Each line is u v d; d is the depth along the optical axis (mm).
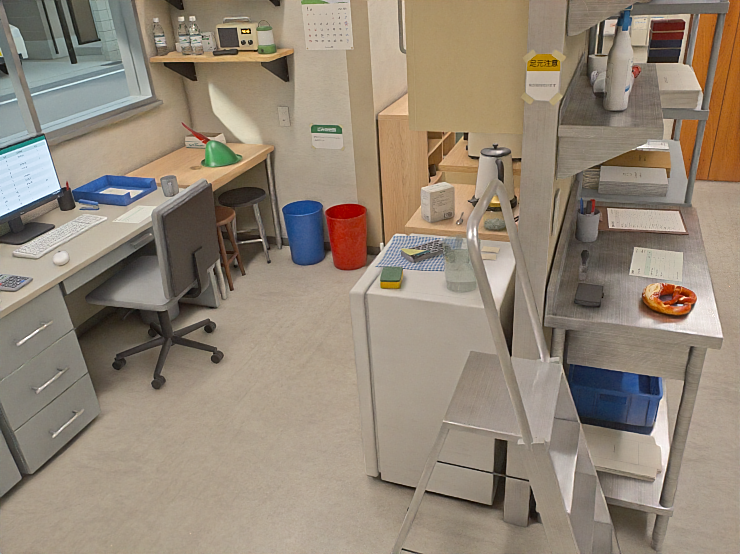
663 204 2458
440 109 1604
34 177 2876
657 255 2038
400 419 2160
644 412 2235
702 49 4535
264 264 4106
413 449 2205
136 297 2834
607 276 1936
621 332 1706
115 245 2757
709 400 2666
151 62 3739
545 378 1621
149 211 3063
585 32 2236
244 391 2922
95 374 3119
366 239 3951
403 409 2134
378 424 2208
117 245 2769
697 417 2578
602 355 1818
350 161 3878
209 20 3775
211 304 3613
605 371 2558
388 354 2047
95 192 3364
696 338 1639
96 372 3134
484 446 2084
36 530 2273
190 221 2778
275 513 2273
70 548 2193
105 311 3605
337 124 3794
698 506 2184
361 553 2100
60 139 3141
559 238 2141
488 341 1888
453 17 1491
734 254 3820
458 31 1501
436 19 1506
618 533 2107
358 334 2052
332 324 3396
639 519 2151
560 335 1796
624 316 1730
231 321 3490
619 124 1511
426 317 1927
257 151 3882
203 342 3317
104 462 2562
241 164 3665
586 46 2394
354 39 3519
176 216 2663
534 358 1829
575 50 1869
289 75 3757
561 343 1810
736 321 3179
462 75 1545
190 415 2792
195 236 2839
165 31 3823
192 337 3368
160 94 3843
